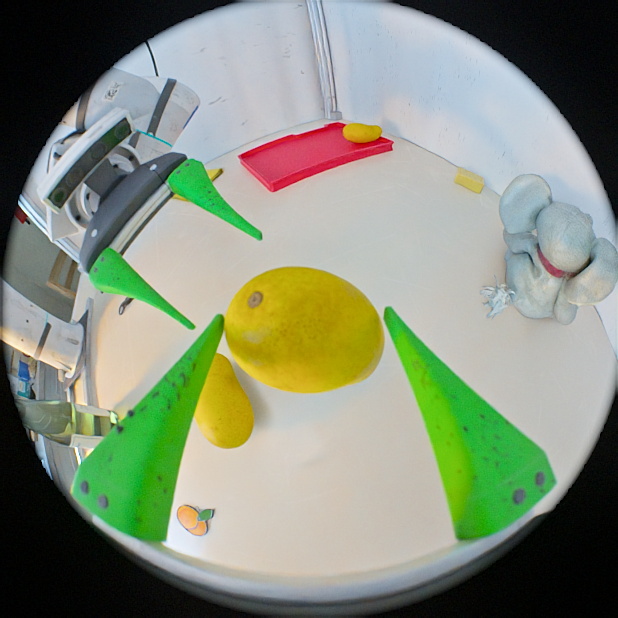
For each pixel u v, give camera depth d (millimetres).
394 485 176
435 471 173
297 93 553
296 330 70
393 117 479
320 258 328
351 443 209
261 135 654
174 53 198
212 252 374
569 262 113
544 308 183
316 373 76
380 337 100
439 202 359
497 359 216
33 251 494
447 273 286
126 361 296
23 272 459
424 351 67
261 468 205
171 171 120
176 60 227
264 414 236
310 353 72
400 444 199
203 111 452
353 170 438
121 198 100
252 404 244
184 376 60
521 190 158
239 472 204
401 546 128
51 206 50
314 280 80
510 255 253
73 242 436
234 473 203
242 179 492
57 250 693
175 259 388
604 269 61
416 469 180
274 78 458
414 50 216
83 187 85
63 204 61
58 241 358
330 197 396
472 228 319
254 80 438
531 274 190
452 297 268
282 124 649
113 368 293
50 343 210
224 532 158
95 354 317
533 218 159
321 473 196
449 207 350
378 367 244
